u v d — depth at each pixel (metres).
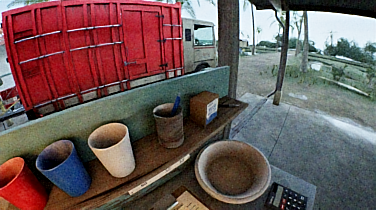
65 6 1.345
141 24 2.347
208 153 0.586
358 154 0.854
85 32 1.692
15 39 0.913
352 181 0.616
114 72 2.275
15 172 0.112
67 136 0.215
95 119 0.255
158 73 2.947
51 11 1.182
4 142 0.112
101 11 1.783
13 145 0.127
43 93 1.408
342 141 1.196
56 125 0.195
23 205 0.082
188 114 0.464
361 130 1.198
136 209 0.366
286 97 2.993
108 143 0.258
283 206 0.295
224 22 0.575
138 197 0.404
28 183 0.106
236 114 0.458
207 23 3.665
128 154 0.228
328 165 0.965
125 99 0.295
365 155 0.770
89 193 0.180
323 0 1.219
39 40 1.191
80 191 0.169
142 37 2.448
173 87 0.385
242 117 2.331
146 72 2.732
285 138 1.633
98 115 0.258
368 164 0.639
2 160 0.105
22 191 0.089
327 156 1.088
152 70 2.817
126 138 0.221
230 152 0.608
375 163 0.574
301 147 1.387
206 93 0.425
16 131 0.133
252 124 2.092
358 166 0.715
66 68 1.572
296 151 1.349
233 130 2.002
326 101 2.507
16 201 0.074
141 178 0.232
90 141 0.206
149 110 0.349
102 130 0.246
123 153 0.213
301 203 0.283
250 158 0.541
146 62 2.627
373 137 0.922
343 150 1.047
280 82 2.487
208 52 4.030
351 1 0.808
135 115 0.324
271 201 0.328
